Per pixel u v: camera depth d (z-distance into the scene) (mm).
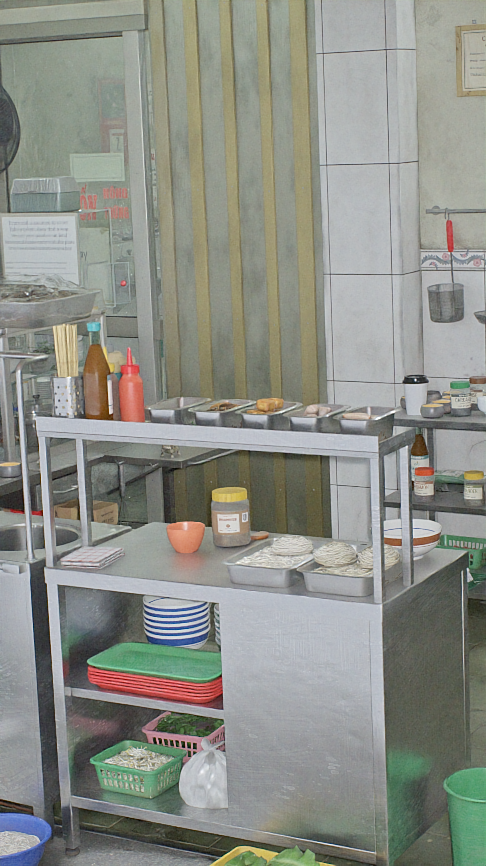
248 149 6731
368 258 6343
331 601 3813
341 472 6556
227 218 6831
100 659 4276
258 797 4009
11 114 6873
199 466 7102
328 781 3908
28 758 4359
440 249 6378
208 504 7095
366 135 6260
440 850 4260
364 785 3863
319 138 6353
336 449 3746
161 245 6998
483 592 5988
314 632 3856
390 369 6379
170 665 4239
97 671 4210
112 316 7232
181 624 4395
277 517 6944
